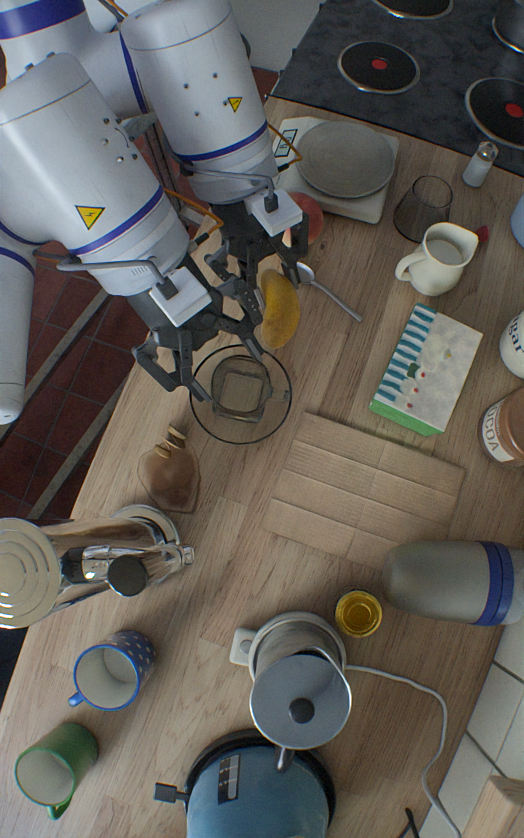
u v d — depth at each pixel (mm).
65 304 1681
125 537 465
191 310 370
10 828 537
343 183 682
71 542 342
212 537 627
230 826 407
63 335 1655
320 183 682
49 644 597
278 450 650
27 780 488
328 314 689
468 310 689
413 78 782
